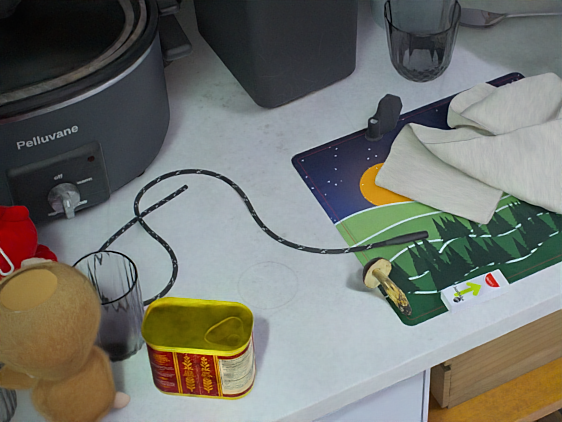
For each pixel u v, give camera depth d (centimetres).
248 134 155.8
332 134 155.8
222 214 147.7
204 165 152.6
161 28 148.1
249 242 145.0
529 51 165.2
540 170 148.6
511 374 166.8
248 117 157.6
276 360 134.9
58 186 140.4
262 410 131.0
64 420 124.6
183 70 163.0
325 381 133.2
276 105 155.9
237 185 149.8
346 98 159.7
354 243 144.7
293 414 131.1
